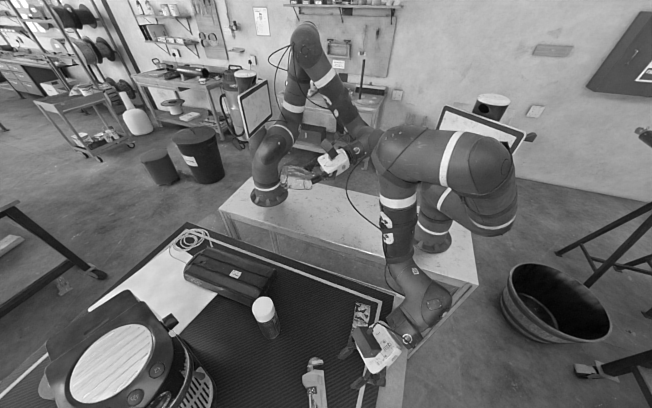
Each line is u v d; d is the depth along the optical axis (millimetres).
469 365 1562
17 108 5137
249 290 810
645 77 2073
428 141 411
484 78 2665
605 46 2182
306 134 3449
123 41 4275
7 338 1676
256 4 3066
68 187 3009
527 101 2651
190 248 1031
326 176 847
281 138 998
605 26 2109
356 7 2501
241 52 3564
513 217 547
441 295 584
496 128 643
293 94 1011
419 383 1488
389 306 847
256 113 933
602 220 2595
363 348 559
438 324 1152
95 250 2261
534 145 2896
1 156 3588
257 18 3167
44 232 1613
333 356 728
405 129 448
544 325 1454
